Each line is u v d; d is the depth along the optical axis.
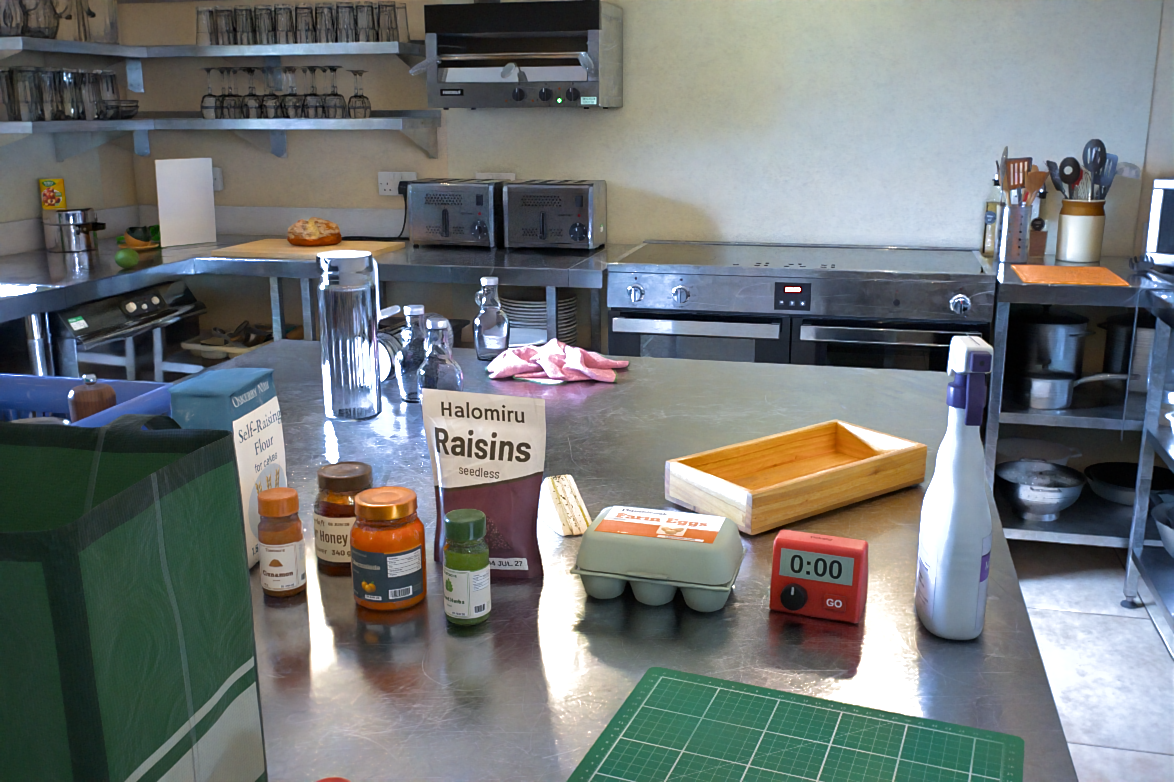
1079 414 3.118
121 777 0.522
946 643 0.998
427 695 0.915
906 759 0.816
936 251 3.552
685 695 0.906
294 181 4.173
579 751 0.834
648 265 3.293
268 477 1.186
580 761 0.821
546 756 0.828
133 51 3.737
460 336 3.980
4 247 3.688
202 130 4.215
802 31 3.603
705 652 0.984
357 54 3.993
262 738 0.658
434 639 1.011
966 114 3.542
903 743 0.837
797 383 1.935
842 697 0.908
